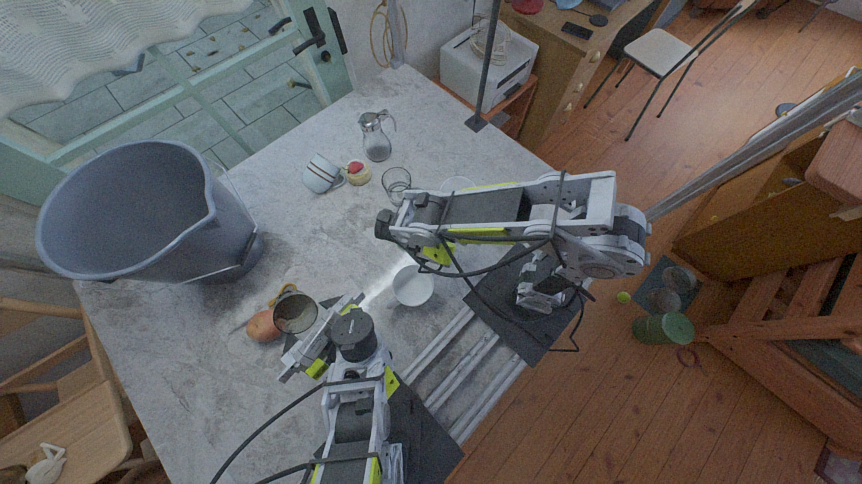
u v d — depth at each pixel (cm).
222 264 61.0
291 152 88.5
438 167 86.3
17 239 75.1
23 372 82.3
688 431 134.2
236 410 61.4
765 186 126.7
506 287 67.3
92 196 55.6
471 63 125.2
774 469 128.5
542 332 63.3
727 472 128.1
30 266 63.9
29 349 96.5
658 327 133.5
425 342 66.8
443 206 40.3
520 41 131.3
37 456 67.2
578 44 130.3
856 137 101.7
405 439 53.2
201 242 52.7
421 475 54.1
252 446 58.9
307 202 81.5
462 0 130.4
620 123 208.8
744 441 132.7
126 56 60.0
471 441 132.6
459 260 74.8
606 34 133.2
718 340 136.1
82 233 53.7
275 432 59.8
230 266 63.8
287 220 79.2
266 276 73.0
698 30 251.2
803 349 114.2
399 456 46.1
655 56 169.7
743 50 240.9
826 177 94.9
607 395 140.1
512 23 146.3
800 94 220.8
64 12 50.7
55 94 55.9
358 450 33.0
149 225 65.6
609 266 29.3
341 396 62.5
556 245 27.6
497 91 130.8
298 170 85.8
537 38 142.1
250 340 66.9
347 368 39.2
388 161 87.2
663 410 137.6
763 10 253.2
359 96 97.9
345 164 86.7
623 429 134.5
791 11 262.6
